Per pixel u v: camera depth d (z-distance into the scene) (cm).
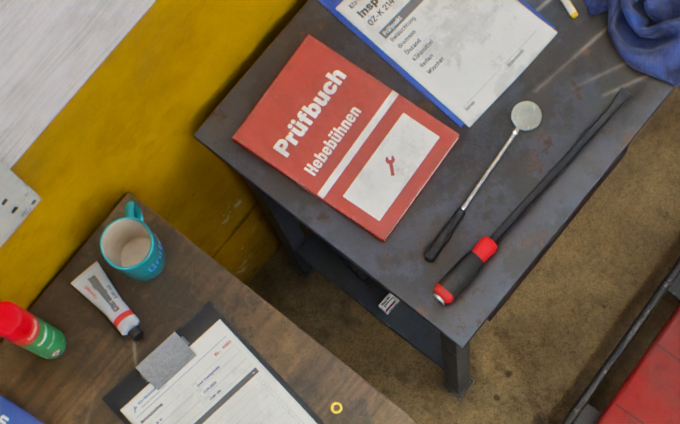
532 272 289.4
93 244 200.2
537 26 204.5
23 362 198.0
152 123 193.3
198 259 199.9
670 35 203.1
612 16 202.8
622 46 202.3
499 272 200.5
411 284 200.4
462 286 197.7
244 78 204.4
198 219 236.4
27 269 190.6
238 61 204.6
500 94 203.6
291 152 201.5
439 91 203.6
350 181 201.0
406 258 200.8
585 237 290.3
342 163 201.3
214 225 245.7
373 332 287.8
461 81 203.8
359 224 200.1
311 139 201.8
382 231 200.0
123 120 184.6
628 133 203.2
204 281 199.5
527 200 200.1
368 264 200.7
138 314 198.9
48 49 155.4
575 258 289.8
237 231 259.3
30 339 184.3
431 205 201.9
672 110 293.8
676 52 201.9
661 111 293.8
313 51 203.5
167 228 200.5
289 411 196.6
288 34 205.3
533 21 204.7
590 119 203.5
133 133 190.2
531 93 204.0
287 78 203.0
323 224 201.5
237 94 204.1
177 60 186.3
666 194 291.5
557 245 290.1
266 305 199.0
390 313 268.0
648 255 289.8
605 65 204.5
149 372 195.8
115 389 197.2
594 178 202.3
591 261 289.7
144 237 199.5
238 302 199.1
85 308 199.0
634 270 289.4
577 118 203.5
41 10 148.5
